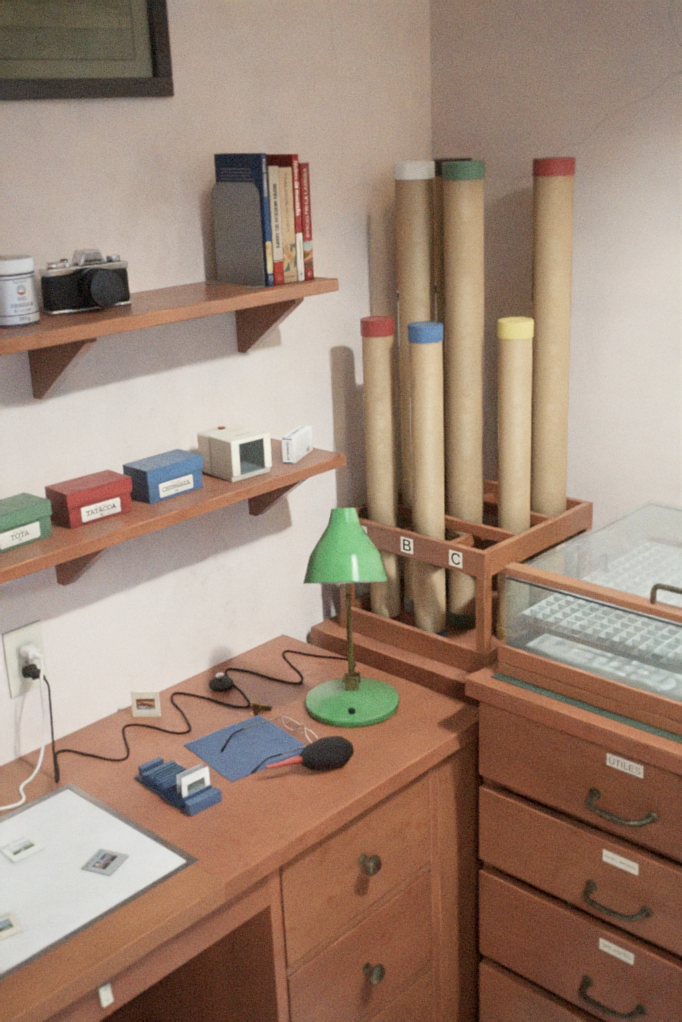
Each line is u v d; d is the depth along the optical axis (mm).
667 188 2117
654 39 2061
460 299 2175
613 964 1895
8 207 1764
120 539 1792
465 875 2139
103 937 1528
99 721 2080
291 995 1819
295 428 2136
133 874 1655
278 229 1950
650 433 2274
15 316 1657
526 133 2287
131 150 1906
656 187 2131
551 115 2239
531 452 2304
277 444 2218
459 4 2314
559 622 1905
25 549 1720
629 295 2226
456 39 2340
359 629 2383
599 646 1804
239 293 1904
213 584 2232
